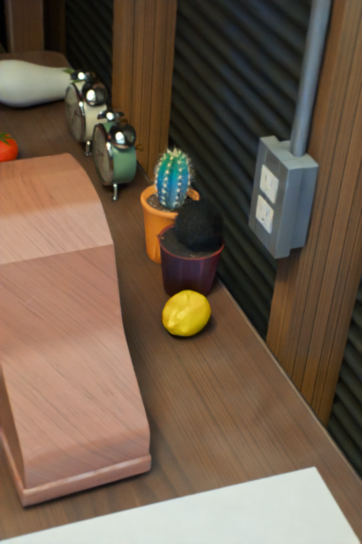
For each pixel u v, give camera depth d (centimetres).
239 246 150.4
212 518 97.4
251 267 147.2
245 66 136.7
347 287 116.8
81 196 98.1
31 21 188.9
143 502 98.4
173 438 105.6
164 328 120.4
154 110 164.4
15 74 157.9
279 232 105.3
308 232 108.8
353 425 126.4
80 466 96.2
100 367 97.7
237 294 153.2
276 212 105.0
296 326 117.5
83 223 96.7
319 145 102.1
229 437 106.3
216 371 114.7
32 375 95.4
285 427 108.2
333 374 125.8
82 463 96.1
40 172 100.2
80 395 96.3
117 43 157.2
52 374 96.0
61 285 95.7
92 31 198.8
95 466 97.1
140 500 98.6
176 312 116.0
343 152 103.8
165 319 117.0
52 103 166.0
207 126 153.5
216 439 106.0
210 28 145.8
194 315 116.2
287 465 103.7
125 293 125.5
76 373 96.8
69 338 97.3
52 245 95.0
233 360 116.5
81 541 94.2
